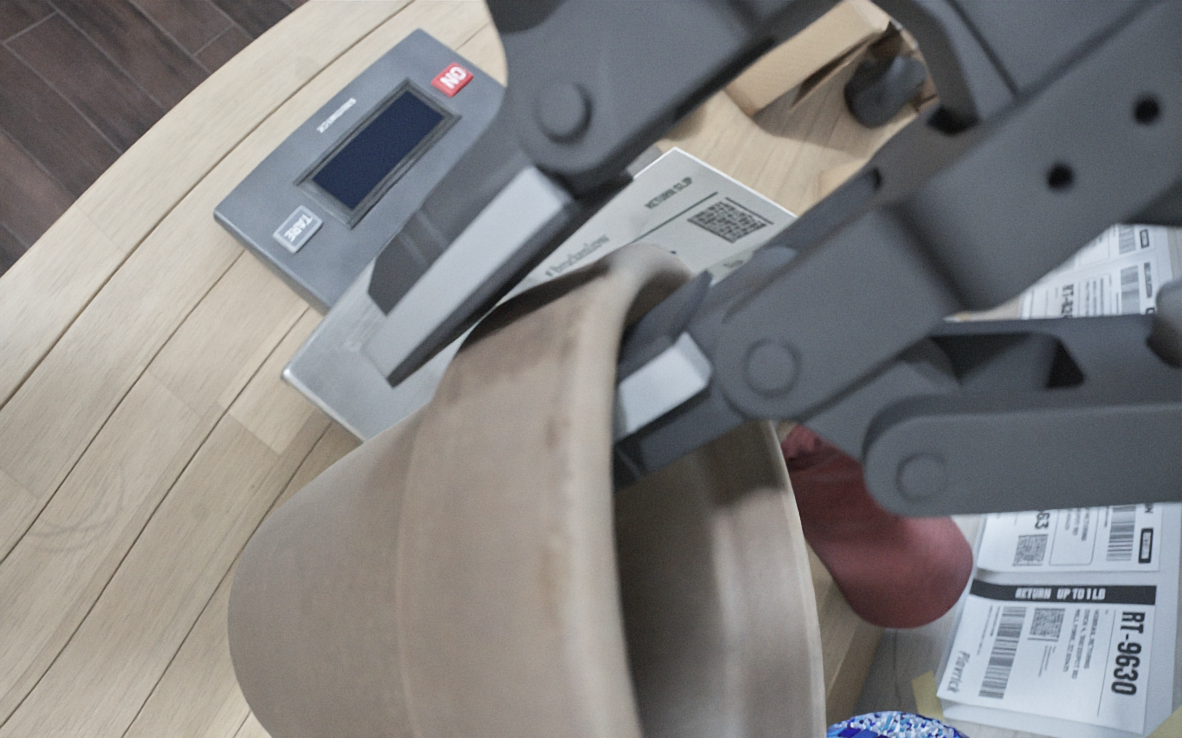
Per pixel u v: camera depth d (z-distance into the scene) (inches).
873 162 2.64
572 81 2.13
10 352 8.50
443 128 12.91
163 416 9.97
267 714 3.61
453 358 3.01
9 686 7.54
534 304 3.03
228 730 9.28
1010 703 14.10
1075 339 2.45
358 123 12.19
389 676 2.59
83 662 8.20
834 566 16.56
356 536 3.12
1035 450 2.08
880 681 18.24
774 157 20.17
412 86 12.95
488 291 2.65
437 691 2.05
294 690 3.20
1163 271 18.31
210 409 10.48
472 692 1.99
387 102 12.62
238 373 10.89
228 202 10.71
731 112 19.51
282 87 12.22
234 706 9.47
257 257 10.99
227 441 10.55
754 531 5.67
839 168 20.31
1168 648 11.64
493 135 2.52
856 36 15.56
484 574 2.10
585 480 2.12
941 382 2.40
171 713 8.80
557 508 2.06
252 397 10.96
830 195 2.78
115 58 38.30
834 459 14.65
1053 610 14.94
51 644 7.99
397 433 3.70
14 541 8.02
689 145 18.18
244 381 10.93
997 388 2.79
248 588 3.90
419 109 12.85
